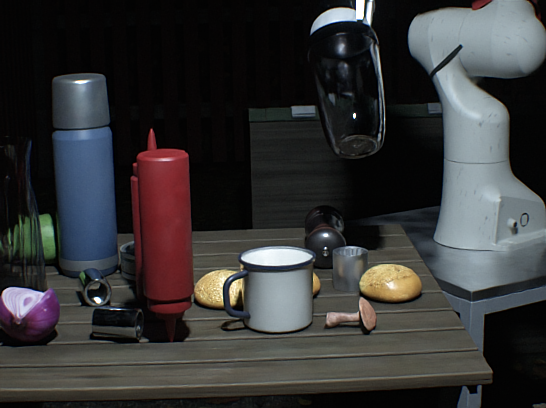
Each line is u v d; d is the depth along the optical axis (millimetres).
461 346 1236
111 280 1508
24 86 5291
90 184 1484
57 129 1483
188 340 1285
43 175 5740
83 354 1239
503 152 1883
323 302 1400
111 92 6283
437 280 1746
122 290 1464
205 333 1300
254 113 3029
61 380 1165
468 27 1830
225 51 6171
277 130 3039
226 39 6161
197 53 5587
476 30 1818
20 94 5182
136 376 1174
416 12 5615
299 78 6248
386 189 3090
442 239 1924
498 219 1877
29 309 1251
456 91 1874
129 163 5693
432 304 1380
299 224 3100
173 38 5565
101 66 5577
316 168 3068
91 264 1506
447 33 1855
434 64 1883
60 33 6154
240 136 5691
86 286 1390
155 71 6259
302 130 3043
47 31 5524
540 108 3056
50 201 5217
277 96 6261
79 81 1457
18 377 1173
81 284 1410
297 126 3040
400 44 5627
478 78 1914
